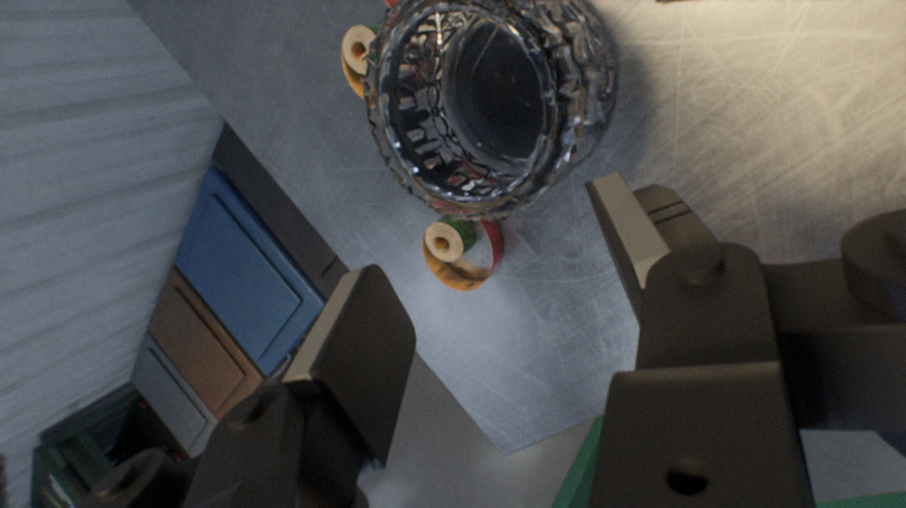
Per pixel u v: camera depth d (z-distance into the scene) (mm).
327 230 483
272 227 1009
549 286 374
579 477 604
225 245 1109
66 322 1280
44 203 886
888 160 243
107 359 1678
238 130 497
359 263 477
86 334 1430
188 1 464
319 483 72
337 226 473
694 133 283
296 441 67
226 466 63
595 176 323
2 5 578
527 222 363
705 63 268
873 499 338
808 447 1254
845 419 53
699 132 282
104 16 671
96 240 1088
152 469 69
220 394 1425
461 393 471
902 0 220
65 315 1259
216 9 448
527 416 437
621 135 305
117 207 1008
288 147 468
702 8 259
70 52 686
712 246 60
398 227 432
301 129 449
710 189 290
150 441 2285
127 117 827
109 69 744
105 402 2047
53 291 1094
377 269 109
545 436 434
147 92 840
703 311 51
